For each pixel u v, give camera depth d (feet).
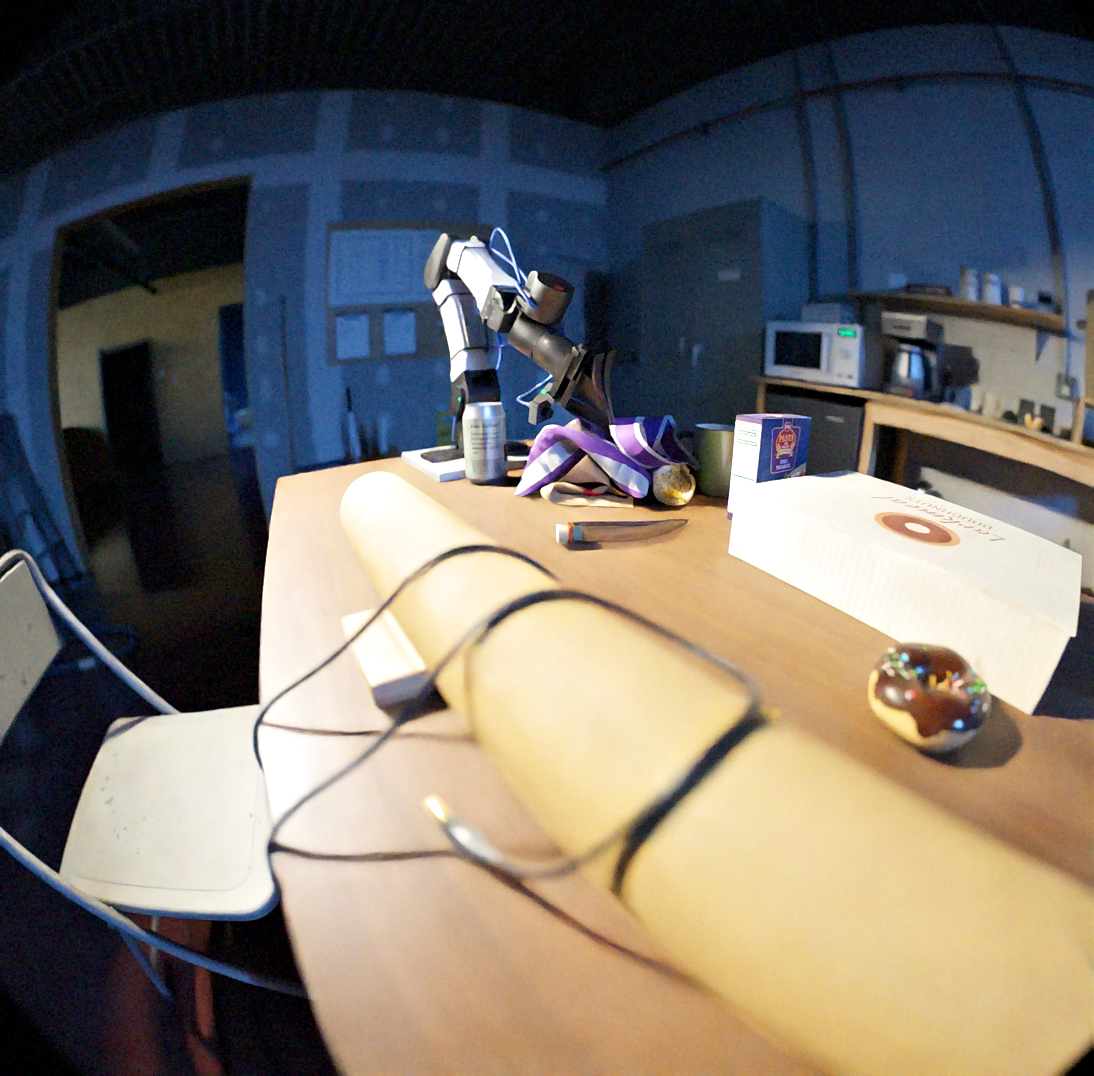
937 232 4.318
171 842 1.073
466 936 0.402
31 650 1.051
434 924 0.413
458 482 2.354
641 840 0.346
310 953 0.333
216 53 4.338
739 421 1.651
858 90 4.079
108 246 11.698
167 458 18.004
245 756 1.634
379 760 0.673
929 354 4.415
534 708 0.496
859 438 5.087
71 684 3.262
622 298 10.977
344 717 0.761
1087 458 2.459
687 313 7.487
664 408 8.583
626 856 0.350
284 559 1.429
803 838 0.280
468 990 0.331
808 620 1.078
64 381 12.699
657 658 0.526
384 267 8.322
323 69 7.373
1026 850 0.338
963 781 0.523
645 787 0.373
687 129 7.476
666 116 7.768
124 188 4.185
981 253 3.839
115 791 1.165
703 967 0.264
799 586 1.236
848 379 5.081
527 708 0.501
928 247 4.558
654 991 0.332
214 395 18.645
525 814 0.594
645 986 0.339
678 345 7.877
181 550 7.538
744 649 0.980
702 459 2.071
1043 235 2.799
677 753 0.387
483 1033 0.278
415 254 8.561
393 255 8.320
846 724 0.722
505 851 0.531
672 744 0.396
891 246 5.090
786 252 6.110
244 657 4.543
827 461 5.547
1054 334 3.271
